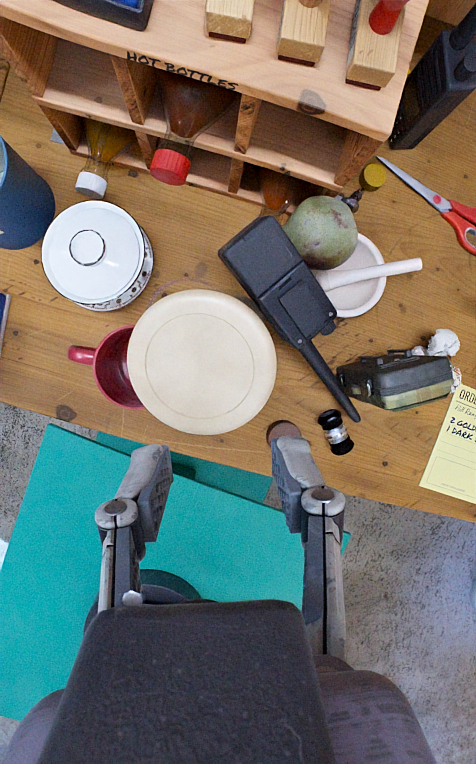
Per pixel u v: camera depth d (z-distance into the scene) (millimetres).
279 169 351
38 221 412
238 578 627
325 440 482
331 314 385
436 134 466
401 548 1467
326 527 91
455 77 339
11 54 276
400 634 1496
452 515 503
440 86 350
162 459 130
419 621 1498
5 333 446
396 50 228
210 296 250
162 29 238
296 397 476
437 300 480
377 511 1447
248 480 1389
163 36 238
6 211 352
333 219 348
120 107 333
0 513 1348
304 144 347
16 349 448
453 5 440
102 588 79
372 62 228
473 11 309
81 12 234
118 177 443
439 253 476
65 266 378
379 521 1451
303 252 370
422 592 1489
